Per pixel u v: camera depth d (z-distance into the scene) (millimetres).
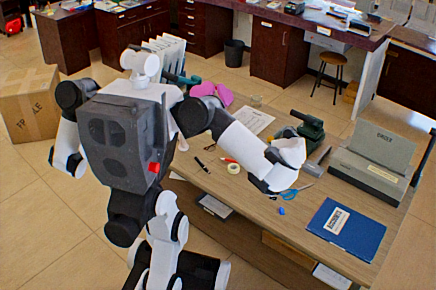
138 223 1116
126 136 912
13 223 2272
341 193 1511
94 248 2154
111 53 3980
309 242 1310
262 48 3623
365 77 2992
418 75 3119
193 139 1806
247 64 4203
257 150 952
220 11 4098
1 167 2732
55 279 1953
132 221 1112
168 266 1602
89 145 971
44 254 2090
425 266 2005
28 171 2702
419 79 3131
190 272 1838
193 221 2033
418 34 3020
